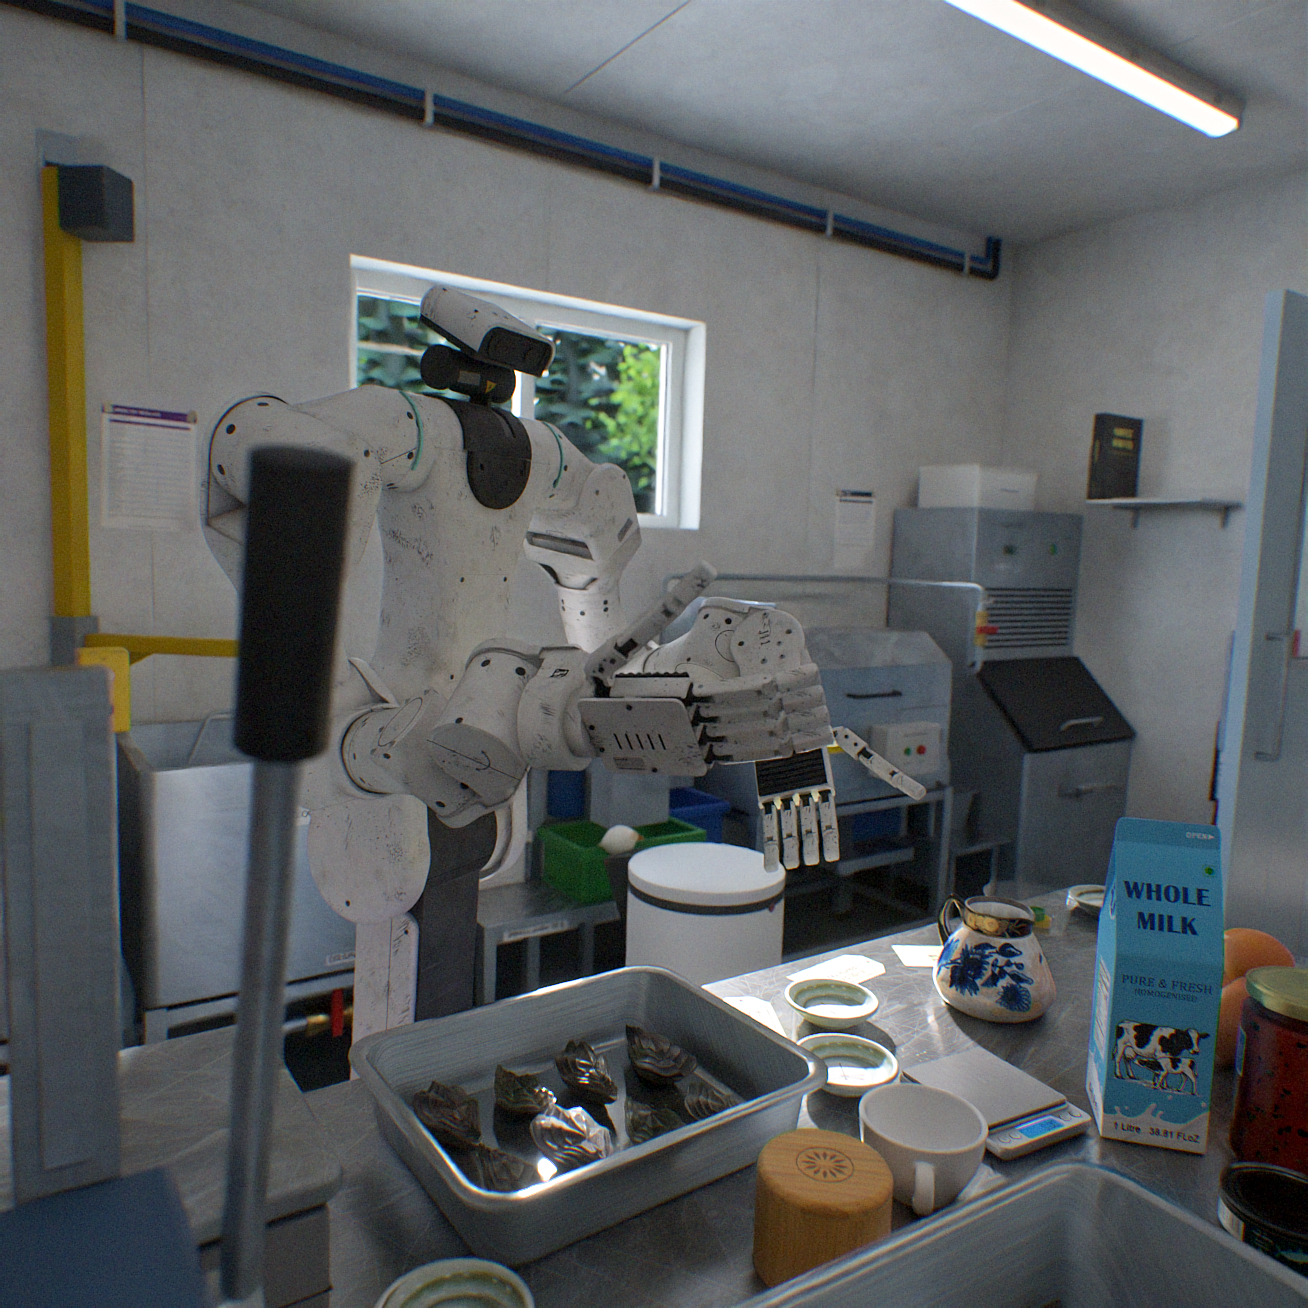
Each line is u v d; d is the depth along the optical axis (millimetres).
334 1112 836
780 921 2150
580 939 3163
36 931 405
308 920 2135
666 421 3484
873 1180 655
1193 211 3589
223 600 2610
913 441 3990
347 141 2665
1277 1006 766
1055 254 4050
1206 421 3574
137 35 2337
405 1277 618
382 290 2875
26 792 400
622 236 3159
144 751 2422
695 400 3432
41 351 2332
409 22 2546
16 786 398
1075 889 1412
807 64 2694
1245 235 3446
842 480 3796
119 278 2404
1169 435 3686
